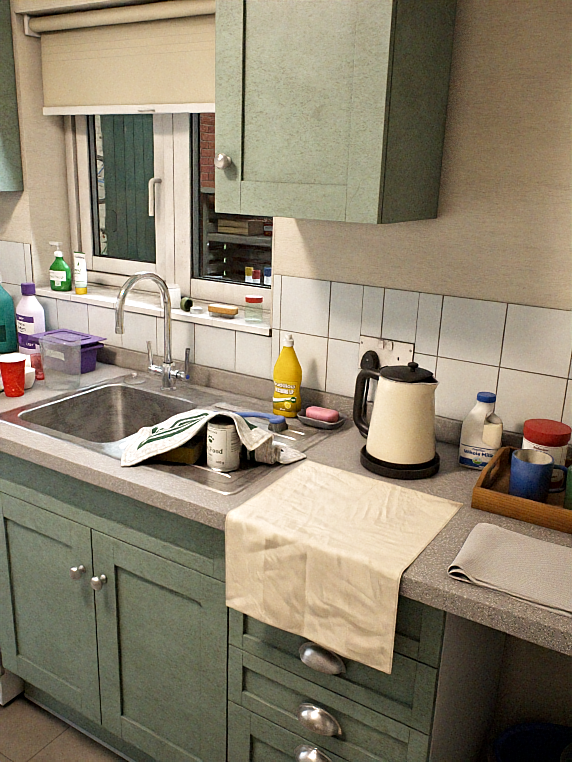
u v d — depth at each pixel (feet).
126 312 7.250
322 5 4.284
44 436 5.469
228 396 6.582
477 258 5.194
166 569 4.950
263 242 21.091
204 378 6.834
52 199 7.937
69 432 6.449
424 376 4.904
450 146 5.110
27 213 7.737
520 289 5.079
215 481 4.768
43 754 6.159
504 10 4.710
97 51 6.961
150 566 5.036
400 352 5.674
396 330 5.662
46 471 5.439
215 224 22.389
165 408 6.568
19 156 7.549
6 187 7.481
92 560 5.395
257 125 4.721
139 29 6.641
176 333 6.947
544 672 5.681
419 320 5.536
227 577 4.427
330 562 3.959
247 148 4.805
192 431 4.975
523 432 4.860
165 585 4.996
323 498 4.585
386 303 5.654
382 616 3.852
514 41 4.721
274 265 6.163
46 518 5.583
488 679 5.420
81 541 5.405
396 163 4.470
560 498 4.641
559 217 4.826
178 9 6.193
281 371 5.932
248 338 6.483
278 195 4.731
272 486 4.733
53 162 7.858
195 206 7.295
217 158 4.799
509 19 4.706
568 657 5.540
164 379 6.630
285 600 4.207
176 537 4.855
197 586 4.818
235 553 4.342
